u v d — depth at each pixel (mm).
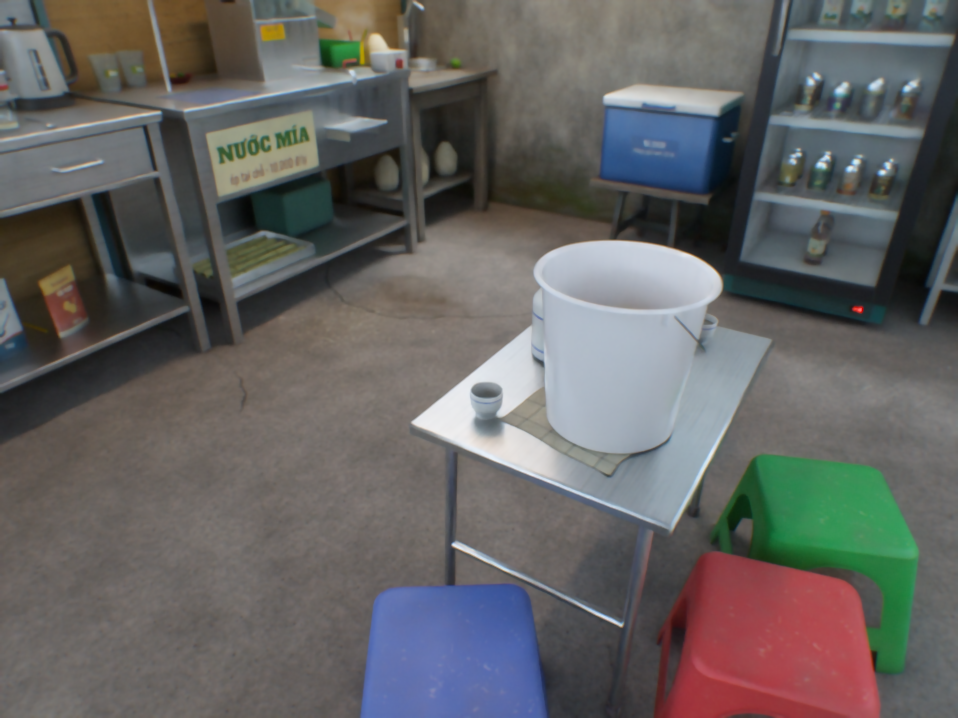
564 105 3385
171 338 2453
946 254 2387
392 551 1556
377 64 2695
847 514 1274
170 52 2542
